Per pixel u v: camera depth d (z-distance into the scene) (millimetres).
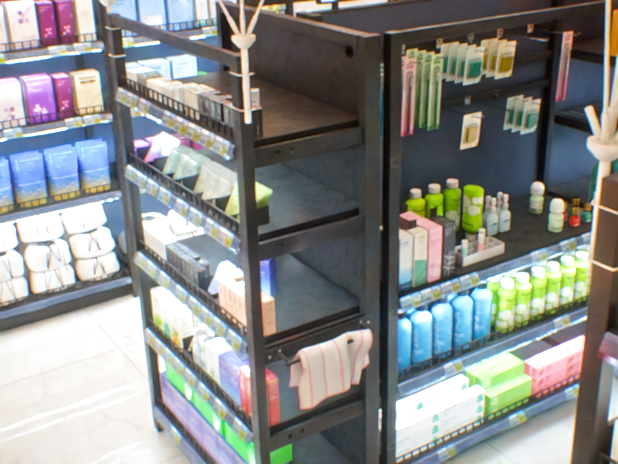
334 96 2304
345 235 2253
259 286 2131
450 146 2878
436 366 2615
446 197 2793
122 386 3335
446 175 2910
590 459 1267
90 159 3736
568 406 3151
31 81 3467
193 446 2782
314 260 2603
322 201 2328
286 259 2683
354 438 2653
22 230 3759
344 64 2231
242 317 2268
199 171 2424
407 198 2842
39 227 3760
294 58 2429
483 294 2679
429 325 2572
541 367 2964
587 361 1225
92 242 3862
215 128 2135
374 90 2145
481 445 2951
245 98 1929
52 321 3829
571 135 3211
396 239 2344
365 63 2104
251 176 2017
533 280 2818
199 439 2778
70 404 3229
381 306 2460
